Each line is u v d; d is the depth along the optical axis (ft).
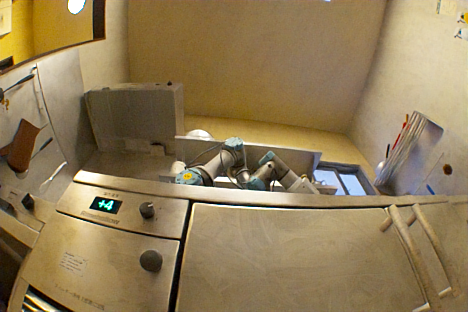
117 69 4.616
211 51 5.241
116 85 3.701
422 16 2.552
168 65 5.423
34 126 1.923
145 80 5.665
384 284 0.743
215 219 1.029
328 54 5.247
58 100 2.569
